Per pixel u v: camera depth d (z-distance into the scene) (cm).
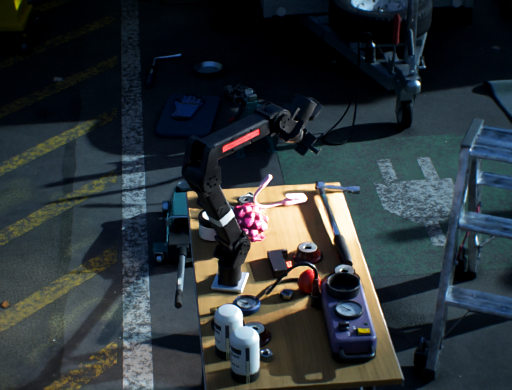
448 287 374.0
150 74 589.6
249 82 586.2
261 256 313.4
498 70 594.3
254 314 290.9
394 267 441.6
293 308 292.9
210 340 282.1
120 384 384.9
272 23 652.9
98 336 407.5
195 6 677.0
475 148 365.7
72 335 408.2
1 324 414.2
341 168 508.4
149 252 453.2
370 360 274.6
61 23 657.5
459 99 566.0
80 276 439.5
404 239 458.4
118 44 630.4
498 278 434.5
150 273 440.7
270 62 607.0
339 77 589.8
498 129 376.6
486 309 369.8
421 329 408.3
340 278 289.9
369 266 442.4
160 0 686.1
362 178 500.5
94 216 476.9
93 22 657.8
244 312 289.9
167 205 473.7
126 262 447.2
